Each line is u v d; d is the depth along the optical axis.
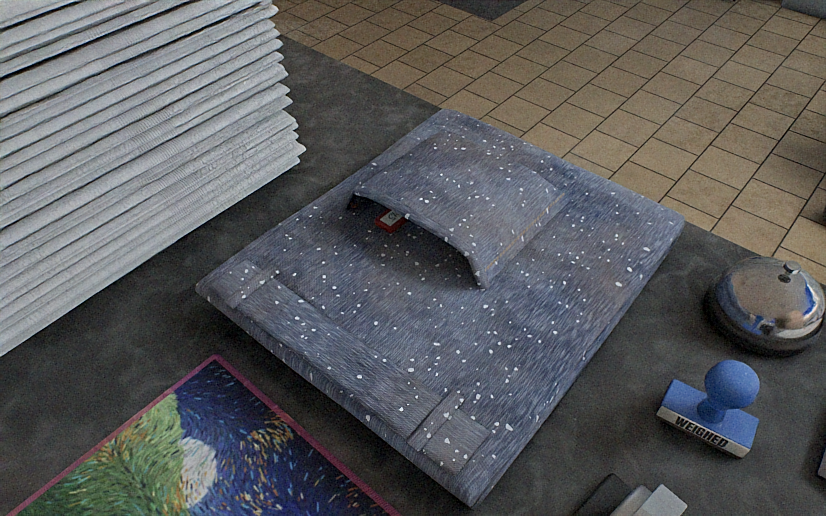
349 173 0.615
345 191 0.532
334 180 0.608
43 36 0.375
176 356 0.467
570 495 0.391
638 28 3.061
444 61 2.860
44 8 0.368
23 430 0.426
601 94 2.654
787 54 2.871
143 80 0.447
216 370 0.457
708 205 2.161
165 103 0.466
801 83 2.698
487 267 0.455
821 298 0.448
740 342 0.463
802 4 3.127
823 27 3.047
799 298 0.441
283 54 0.781
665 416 0.419
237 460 0.409
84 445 0.418
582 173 0.547
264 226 0.564
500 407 0.387
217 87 0.500
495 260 0.460
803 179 2.252
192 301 0.504
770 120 2.509
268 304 0.445
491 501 0.389
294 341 0.421
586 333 0.427
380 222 0.499
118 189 0.476
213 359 0.464
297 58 0.773
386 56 2.897
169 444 0.417
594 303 0.444
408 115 0.684
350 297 0.450
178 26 0.445
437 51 2.925
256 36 0.510
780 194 2.197
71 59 0.399
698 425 0.406
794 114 2.536
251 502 0.389
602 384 0.447
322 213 0.513
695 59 2.848
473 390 0.396
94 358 0.466
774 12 3.163
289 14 3.207
